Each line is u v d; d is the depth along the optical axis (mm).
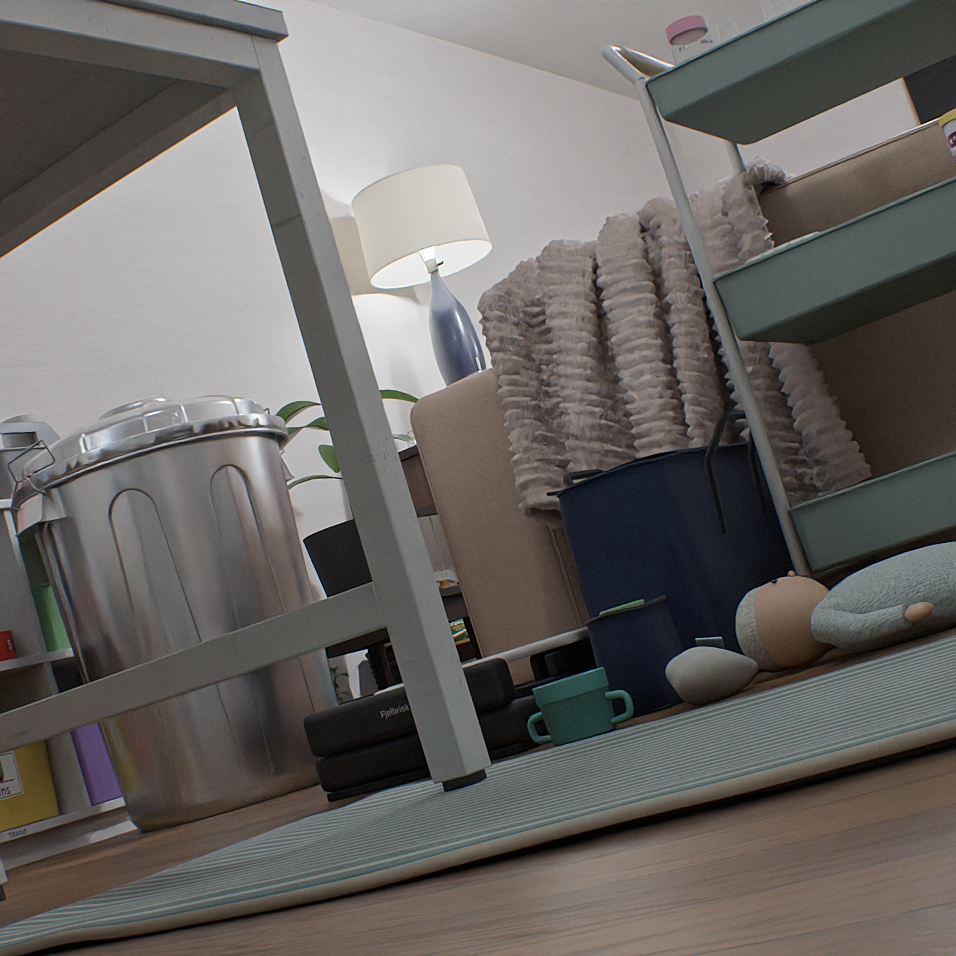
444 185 4873
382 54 5628
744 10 6635
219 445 2804
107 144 1687
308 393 4663
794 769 816
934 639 1590
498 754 1947
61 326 3911
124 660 2744
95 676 2800
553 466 2529
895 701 1021
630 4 6219
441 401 2714
